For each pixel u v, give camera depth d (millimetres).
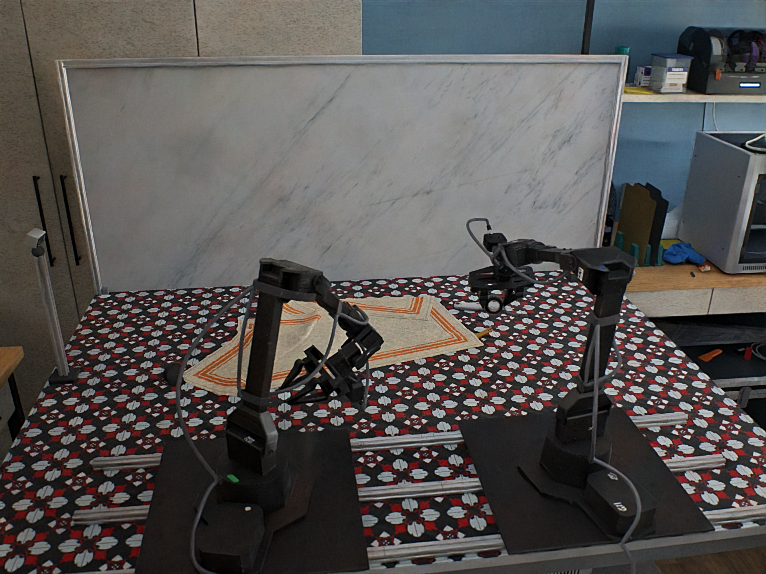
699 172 2677
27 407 2519
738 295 2546
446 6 2622
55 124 2119
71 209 2235
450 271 2253
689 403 1597
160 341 1843
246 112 1956
